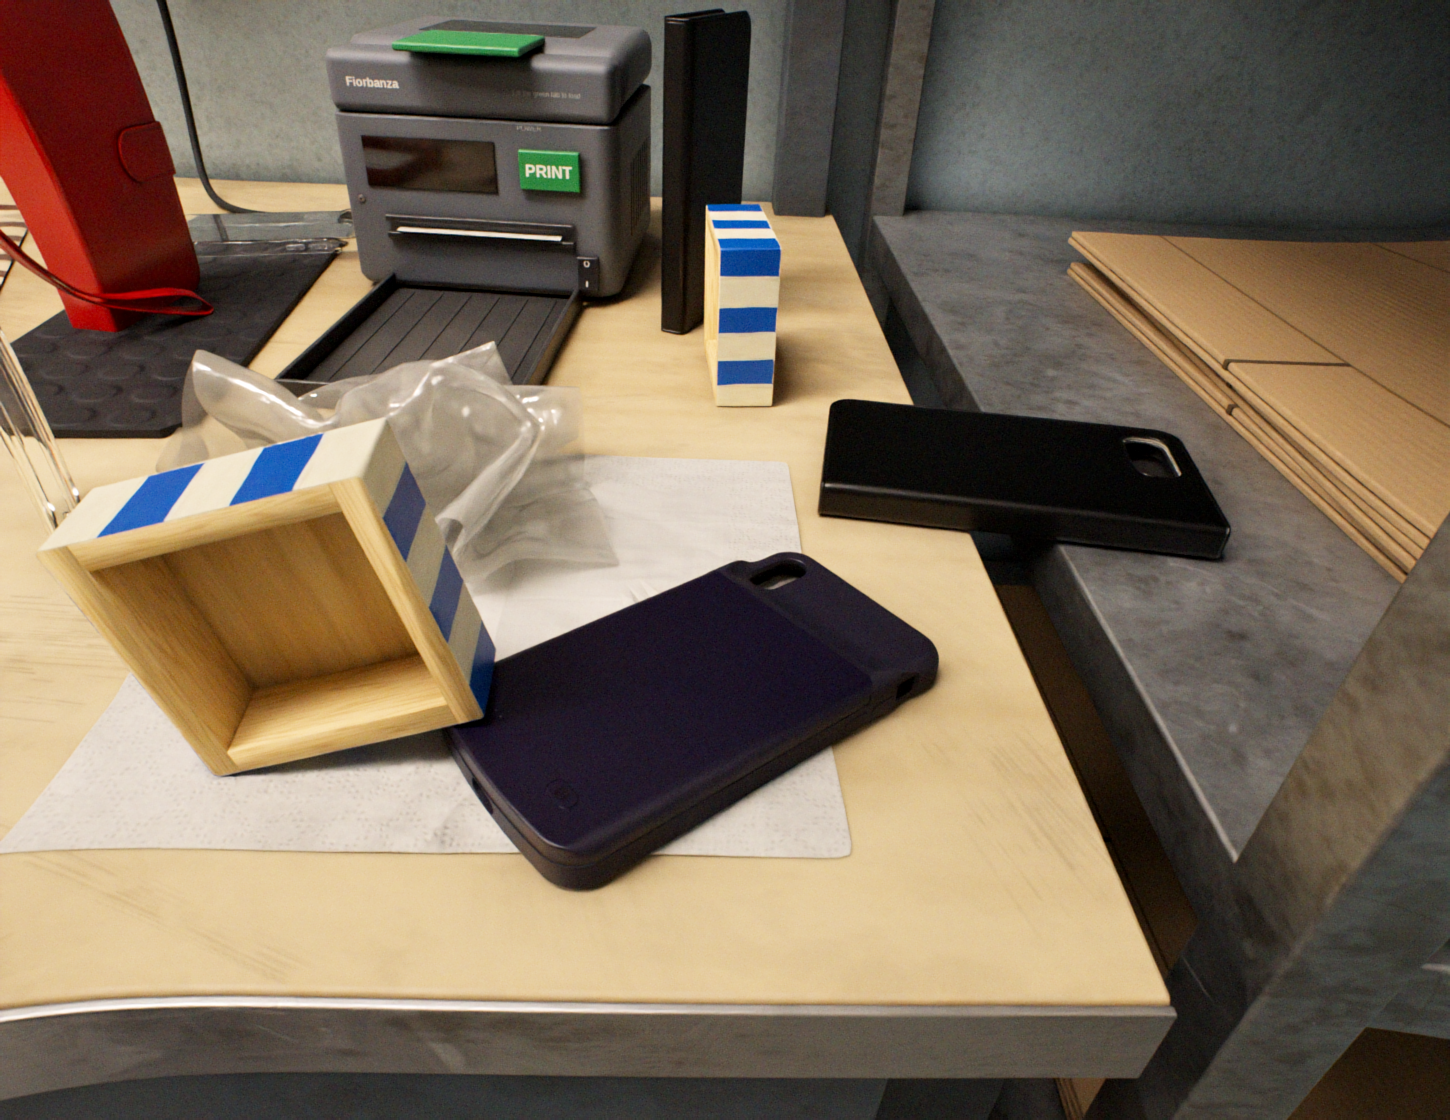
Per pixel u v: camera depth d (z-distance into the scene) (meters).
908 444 0.412
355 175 0.548
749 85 0.777
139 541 0.212
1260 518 0.407
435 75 0.514
